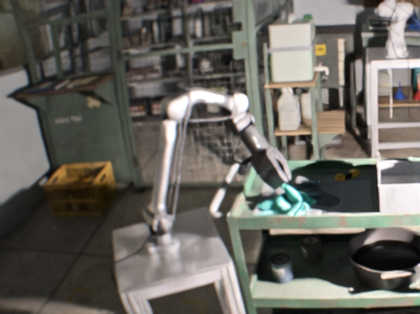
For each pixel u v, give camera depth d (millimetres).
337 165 1834
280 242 1960
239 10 2775
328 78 4172
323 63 4112
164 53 2831
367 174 1808
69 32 3332
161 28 3986
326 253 1903
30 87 2832
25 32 2601
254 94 3010
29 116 2834
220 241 1460
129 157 3107
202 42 4466
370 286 1712
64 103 2882
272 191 1667
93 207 2965
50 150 3005
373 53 3638
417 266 1681
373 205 1604
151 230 1360
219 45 2855
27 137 2813
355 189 1699
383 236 1916
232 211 1473
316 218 1464
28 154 2826
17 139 2697
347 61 4122
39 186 2963
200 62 4215
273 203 1562
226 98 1444
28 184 2816
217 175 3245
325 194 1658
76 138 3012
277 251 1903
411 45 4079
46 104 2837
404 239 1908
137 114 4346
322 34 3996
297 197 1558
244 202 1603
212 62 4232
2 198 2535
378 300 1619
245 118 1516
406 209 1516
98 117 2968
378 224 1489
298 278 1752
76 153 3062
